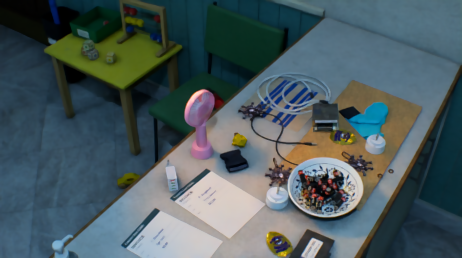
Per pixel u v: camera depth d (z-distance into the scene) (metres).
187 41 2.755
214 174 1.426
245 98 1.693
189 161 1.468
